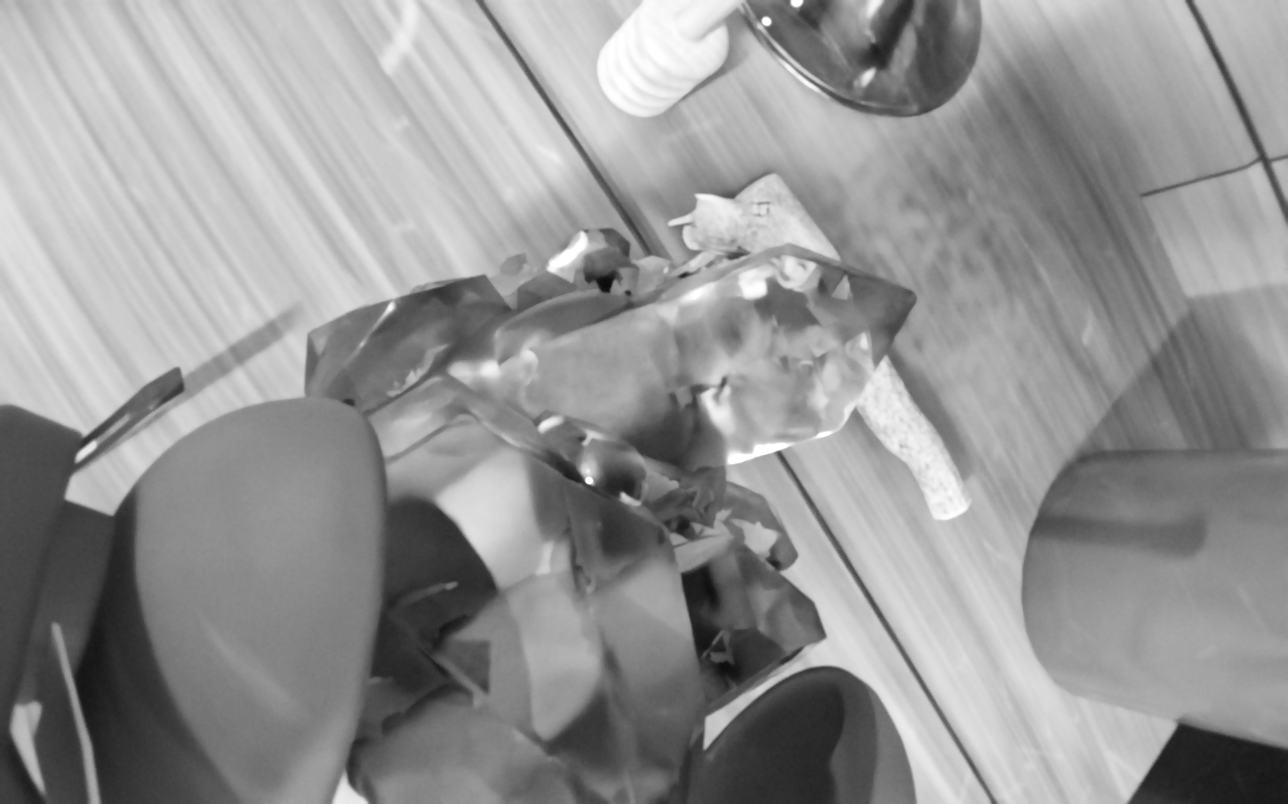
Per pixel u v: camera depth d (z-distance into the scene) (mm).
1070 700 232
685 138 191
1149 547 187
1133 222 255
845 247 206
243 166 153
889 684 205
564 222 178
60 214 139
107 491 141
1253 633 156
